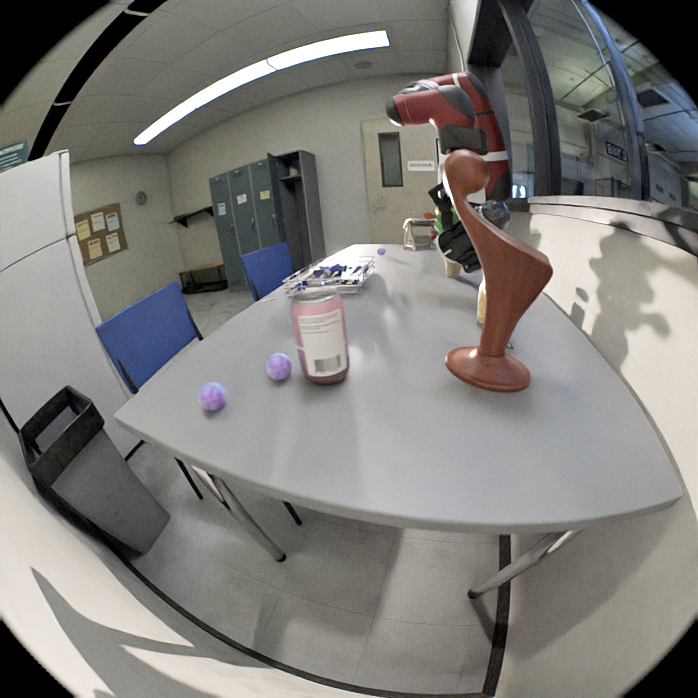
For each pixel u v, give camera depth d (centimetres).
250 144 285.3
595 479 16.4
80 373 81.2
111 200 242.8
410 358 38.0
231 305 318.8
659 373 19.1
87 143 131.3
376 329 47.0
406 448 24.4
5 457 21.3
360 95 219.4
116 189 243.6
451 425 26.2
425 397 30.5
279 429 28.0
